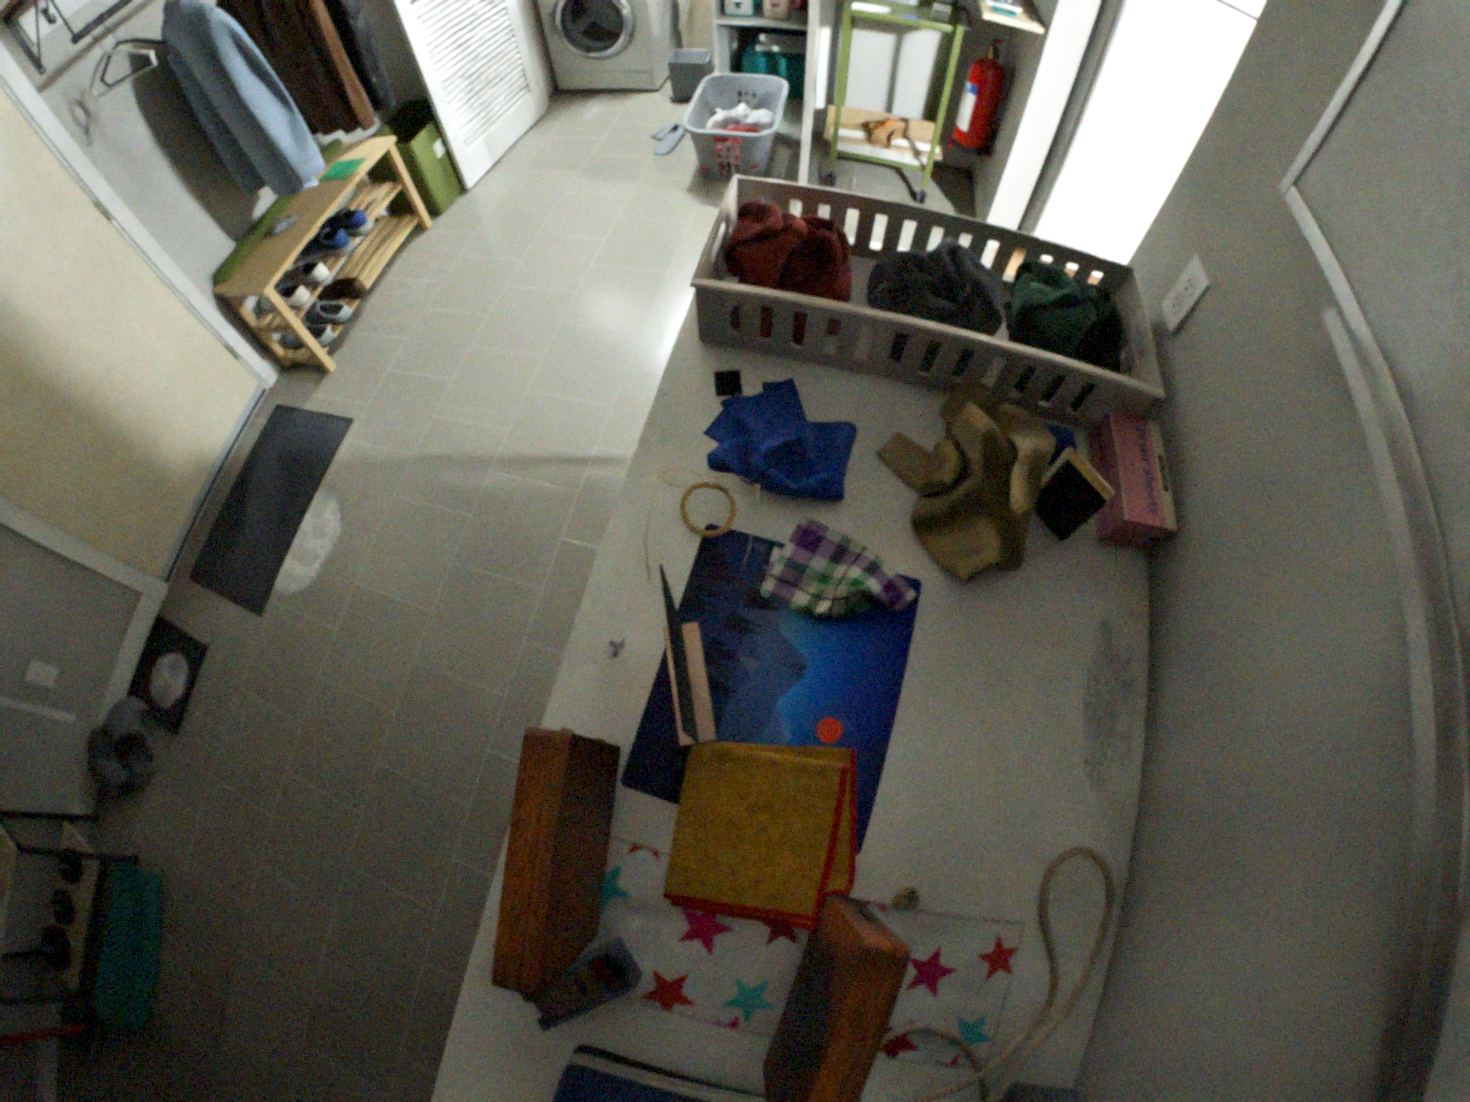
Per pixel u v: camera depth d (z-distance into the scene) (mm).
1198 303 611
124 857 1235
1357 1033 153
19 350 980
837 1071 321
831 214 864
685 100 2585
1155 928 440
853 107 2157
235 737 1457
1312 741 323
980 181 2055
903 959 354
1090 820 557
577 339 1940
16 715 1073
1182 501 623
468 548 1654
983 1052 460
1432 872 140
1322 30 277
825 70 2101
